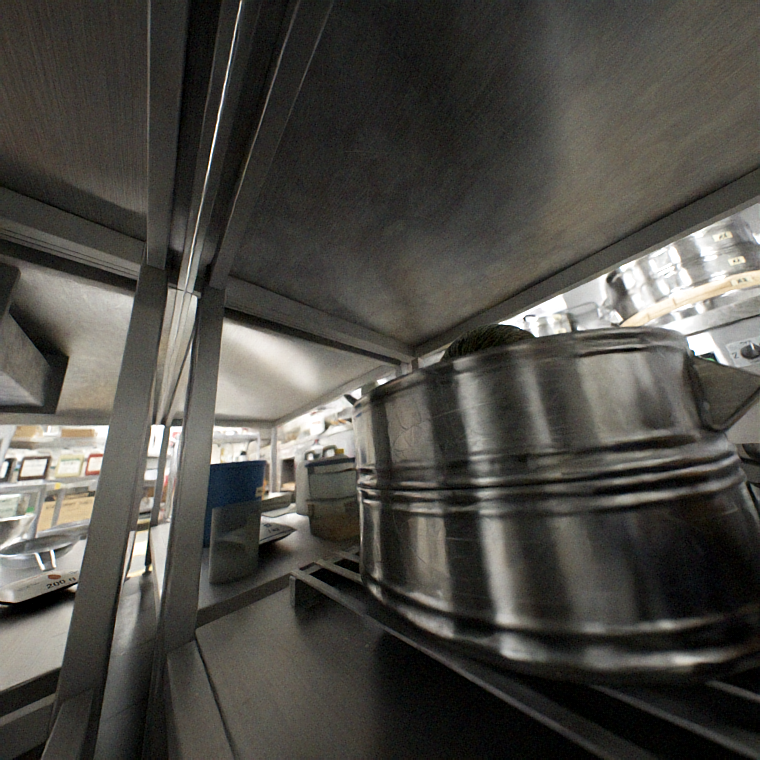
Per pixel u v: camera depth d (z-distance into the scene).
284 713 0.230
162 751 0.313
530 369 0.222
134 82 0.264
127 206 0.378
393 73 0.279
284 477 3.966
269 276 0.544
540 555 0.192
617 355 0.217
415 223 0.461
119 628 0.868
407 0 0.235
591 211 0.480
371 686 0.247
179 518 0.375
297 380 1.192
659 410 0.207
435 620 0.223
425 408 0.260
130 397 0.369
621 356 0.217
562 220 0.492
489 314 0.770
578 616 0.177
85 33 0.233
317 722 0.218
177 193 0.369
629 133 0.361
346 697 0.238
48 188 0.345
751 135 0.382
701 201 0.477
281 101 0.255
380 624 0.271
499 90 0.302
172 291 0.554
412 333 0.870
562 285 0.633
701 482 0.195
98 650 0.297
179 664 0.309
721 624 0.166
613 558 0.180
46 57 0.243
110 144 0.309
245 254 0.484
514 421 0.217
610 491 0.189
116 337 0.695
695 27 0.272
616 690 0.171
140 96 0.274
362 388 1.261
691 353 0.249
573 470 0.195
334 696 0.241
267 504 1.497
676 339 0.243
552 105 0.321
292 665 0.285
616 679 0.172
